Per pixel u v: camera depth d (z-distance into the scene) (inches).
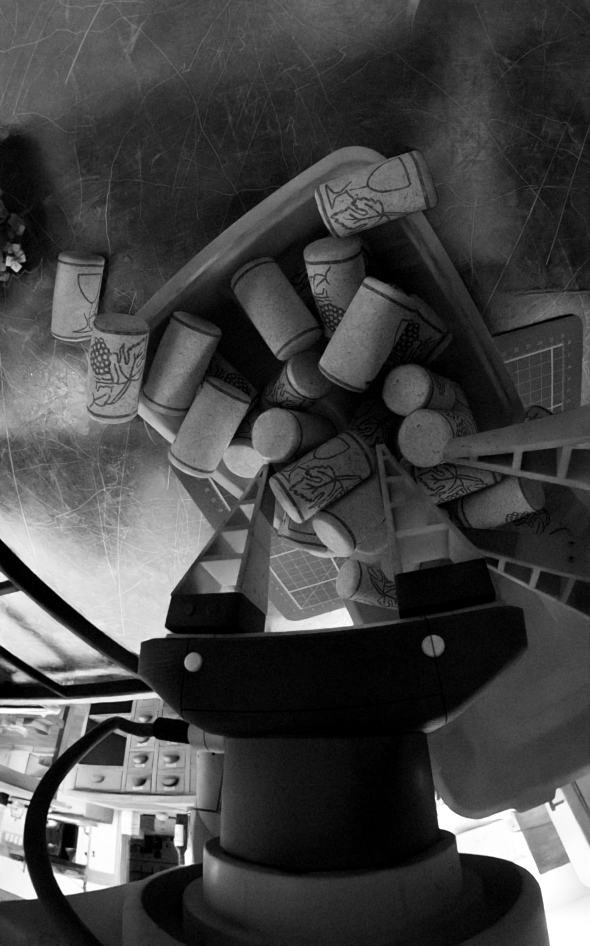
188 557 10.12
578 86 5.56
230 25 4.05
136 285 6.29
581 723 5.67
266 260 5.61
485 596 3.74
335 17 4.32
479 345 7.06
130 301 6.41
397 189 4.42
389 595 7.72
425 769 2.53
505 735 6.44
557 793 34.46
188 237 6.11
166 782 41.69
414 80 5.28
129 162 5.04
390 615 8.65
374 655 3.13
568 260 7.90
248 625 4.17
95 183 5.04
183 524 9.46
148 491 8.70
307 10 4.15
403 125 5.78
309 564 11.10
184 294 5.43
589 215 7.36
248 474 6.89
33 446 7.29
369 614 8.35
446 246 7.26
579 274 8.15
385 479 5.55
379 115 5.60
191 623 3.94
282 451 5.76
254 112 5.14
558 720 6.11
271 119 5.29
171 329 5.30
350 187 4.50
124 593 10.42
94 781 41.03
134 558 9.73
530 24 4.67
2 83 3.21
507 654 2.95
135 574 10.07
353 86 5.20
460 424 5.76
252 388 7.14
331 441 6.20
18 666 12.06
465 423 6.06
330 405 7.66
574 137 6.26
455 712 2.71
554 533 6.74
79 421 7.34
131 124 4.66
